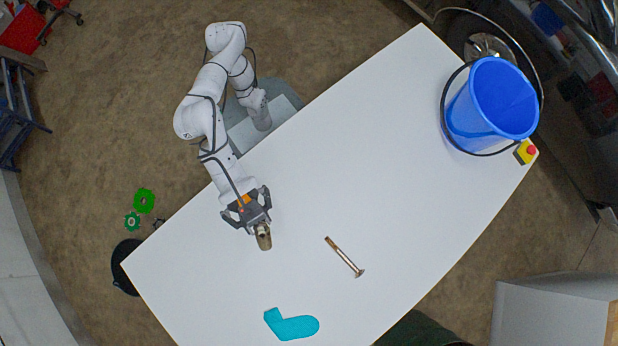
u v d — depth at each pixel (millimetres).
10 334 874
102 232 1601
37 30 1818
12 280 1116
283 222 888
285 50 1860
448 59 1016
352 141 942
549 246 1590
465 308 1521
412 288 846
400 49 1020
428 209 897
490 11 1139
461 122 812
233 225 684
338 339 813
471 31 1435
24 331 975
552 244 1592
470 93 699
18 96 1583
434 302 1534
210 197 902
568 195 1665
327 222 889
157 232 876
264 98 1132
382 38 1890
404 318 1378
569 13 844
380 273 857
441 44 1031
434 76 998
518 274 1556
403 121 958
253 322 823
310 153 933
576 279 1183
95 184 1666
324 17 1923
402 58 1011
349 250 871
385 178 918
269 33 1891
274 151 933
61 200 1638
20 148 1720
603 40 819
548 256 1575
